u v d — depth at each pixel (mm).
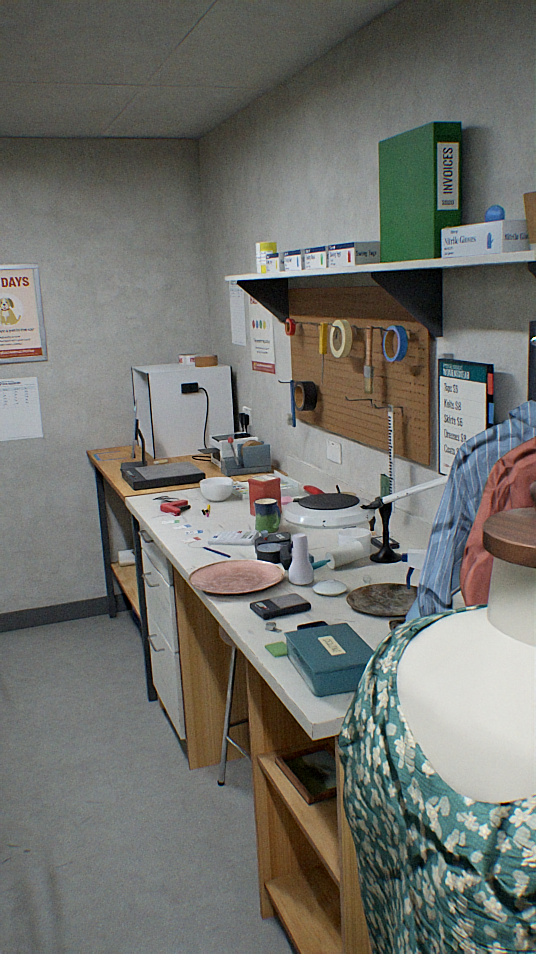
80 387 4247
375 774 617
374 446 2742
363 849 685
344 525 1712
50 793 2923
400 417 2503
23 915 2354
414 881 576
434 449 2382
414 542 2520
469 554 1254
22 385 4148
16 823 2766
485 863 496
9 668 3920
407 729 590
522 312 1932
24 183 3974
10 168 3941
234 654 2787
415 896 576
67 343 4183
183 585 2869
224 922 2291
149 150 4134
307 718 1556
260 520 2708
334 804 1956
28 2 2126
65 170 4023
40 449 4241
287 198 3188
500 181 1950
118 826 2724
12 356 4105
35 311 4099
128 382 4323
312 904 2174
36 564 4348
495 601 598
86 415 4284
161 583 2991
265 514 2698
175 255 4276
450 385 2167
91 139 4035
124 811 2801
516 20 1829
